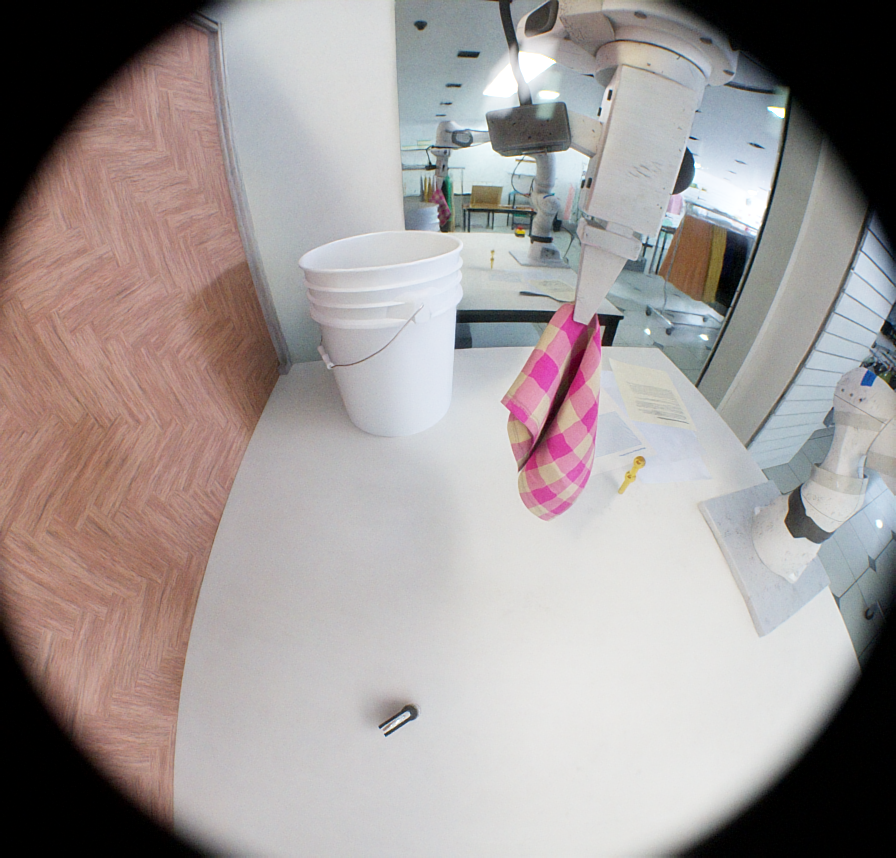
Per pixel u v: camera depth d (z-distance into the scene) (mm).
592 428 232
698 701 279
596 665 354
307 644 384
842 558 931
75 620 171
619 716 294
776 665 272
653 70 66
